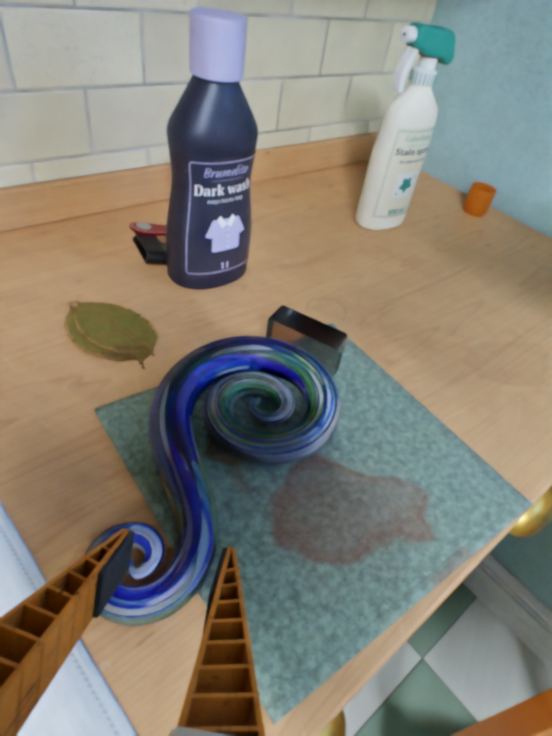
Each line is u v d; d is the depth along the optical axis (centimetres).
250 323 53.2
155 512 35.2
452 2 79.9
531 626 117.5
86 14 51.0
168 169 67.6
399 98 62.5
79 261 56.6
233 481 38.2
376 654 31.1
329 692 29.2
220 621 14.7
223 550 19.1
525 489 42.5
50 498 35.3
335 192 81.6
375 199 69.9
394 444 43.3
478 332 58.5
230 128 44.9
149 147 64.6
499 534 38.8
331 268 63.9
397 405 46.8
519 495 41.3
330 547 35.4
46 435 39.0
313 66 73.6
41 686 13.0
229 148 46.0
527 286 68.4
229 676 12.9
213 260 53.5
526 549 111.9
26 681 12.0
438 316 59.7
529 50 74.3
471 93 83.1
